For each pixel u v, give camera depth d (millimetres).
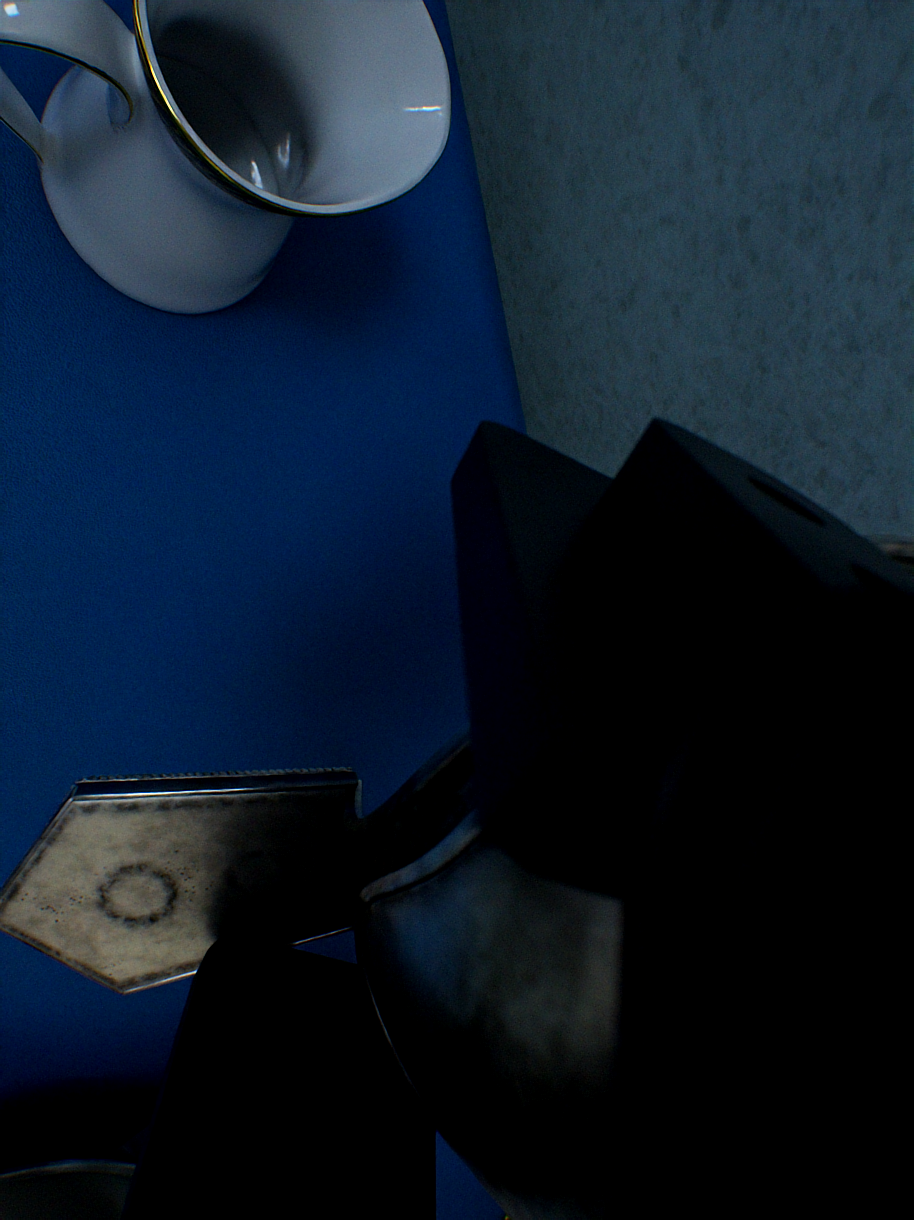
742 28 296
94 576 241
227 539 265
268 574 277
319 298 264
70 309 220
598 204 389
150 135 163
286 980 86
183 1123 70
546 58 377
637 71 340
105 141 175
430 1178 76
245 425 259
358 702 315
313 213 153
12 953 254
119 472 239
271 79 189
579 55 361
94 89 174
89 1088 283
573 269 423
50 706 243
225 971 84
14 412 218
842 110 280
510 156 425
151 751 266
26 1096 269
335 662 303
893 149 272
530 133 406
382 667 318
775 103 298
